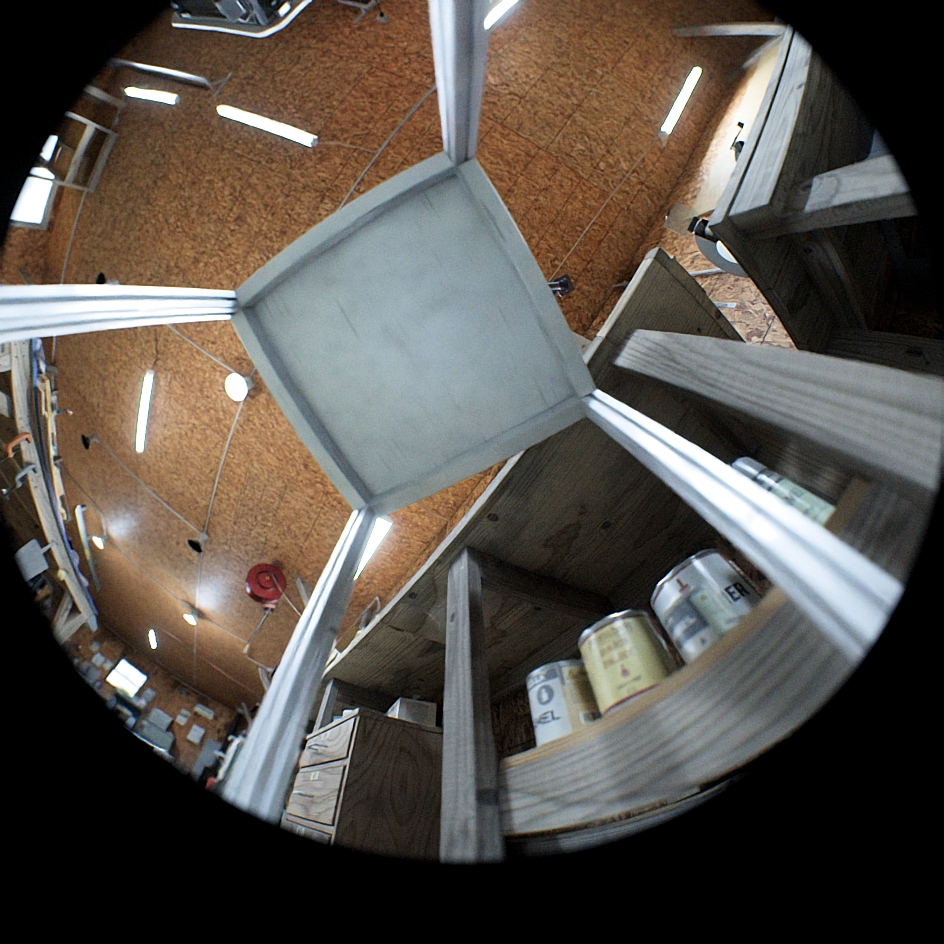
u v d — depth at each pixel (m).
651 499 0.674
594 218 1.995
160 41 1.221
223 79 1.502
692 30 1.335
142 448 2.270
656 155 1.863
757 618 0.150
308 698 0.207
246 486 2.477
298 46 1.522
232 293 0.456
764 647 0.126
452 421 0.567
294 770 1.418
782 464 0.492
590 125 1.814
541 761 0.192
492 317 0.524
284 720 0.166
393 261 0.496
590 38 1.573
